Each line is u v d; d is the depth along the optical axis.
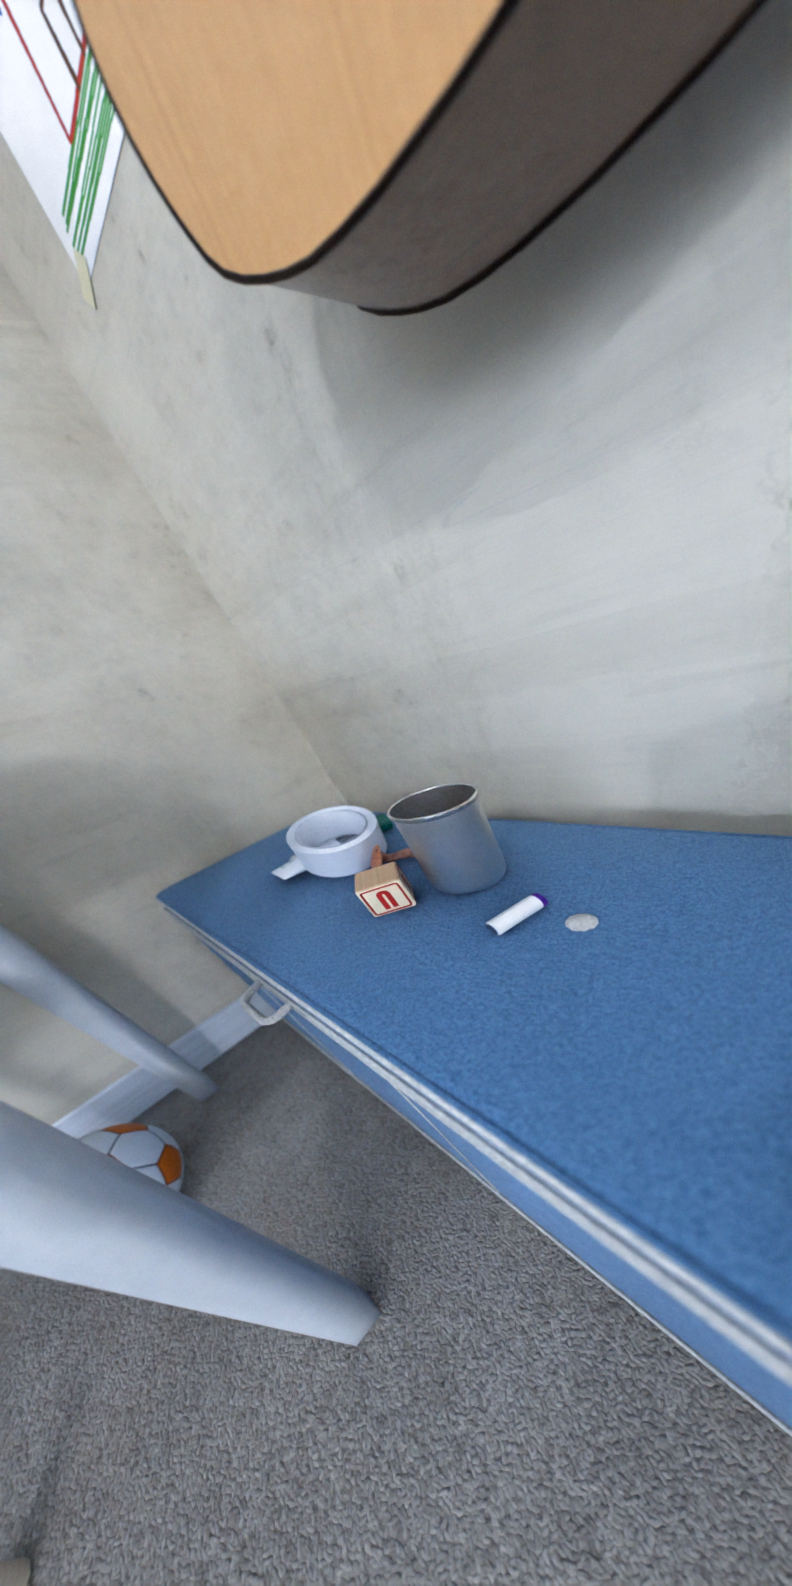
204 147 0.201
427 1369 0.386
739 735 0.369
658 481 0.293
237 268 0.225
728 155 0.204
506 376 0.303
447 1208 0.491
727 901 0.286
